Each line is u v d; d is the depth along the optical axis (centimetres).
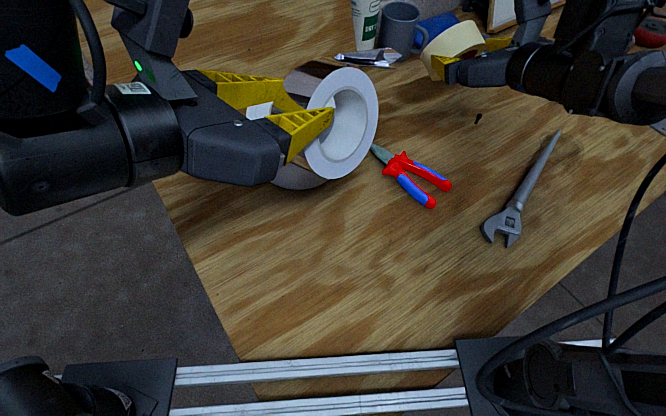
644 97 26.1
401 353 43.9
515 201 57.1
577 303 144.9
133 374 40.6
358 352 45.7
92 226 152.8
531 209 59.4
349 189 59.8
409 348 46.2
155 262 145.3
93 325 130.7
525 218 58.4
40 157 15.7
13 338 126.9
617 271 25.6
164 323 132.4
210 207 56.4
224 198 57.5
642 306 145.6
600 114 29.6
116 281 140.1
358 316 48.2
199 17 52.6
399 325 47.8
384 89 74.4
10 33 12.3
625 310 144.3
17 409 25.7
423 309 49.2
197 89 24.3
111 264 143.9
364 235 55.1
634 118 28.0
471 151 66.0
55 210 156.1
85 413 27.9
